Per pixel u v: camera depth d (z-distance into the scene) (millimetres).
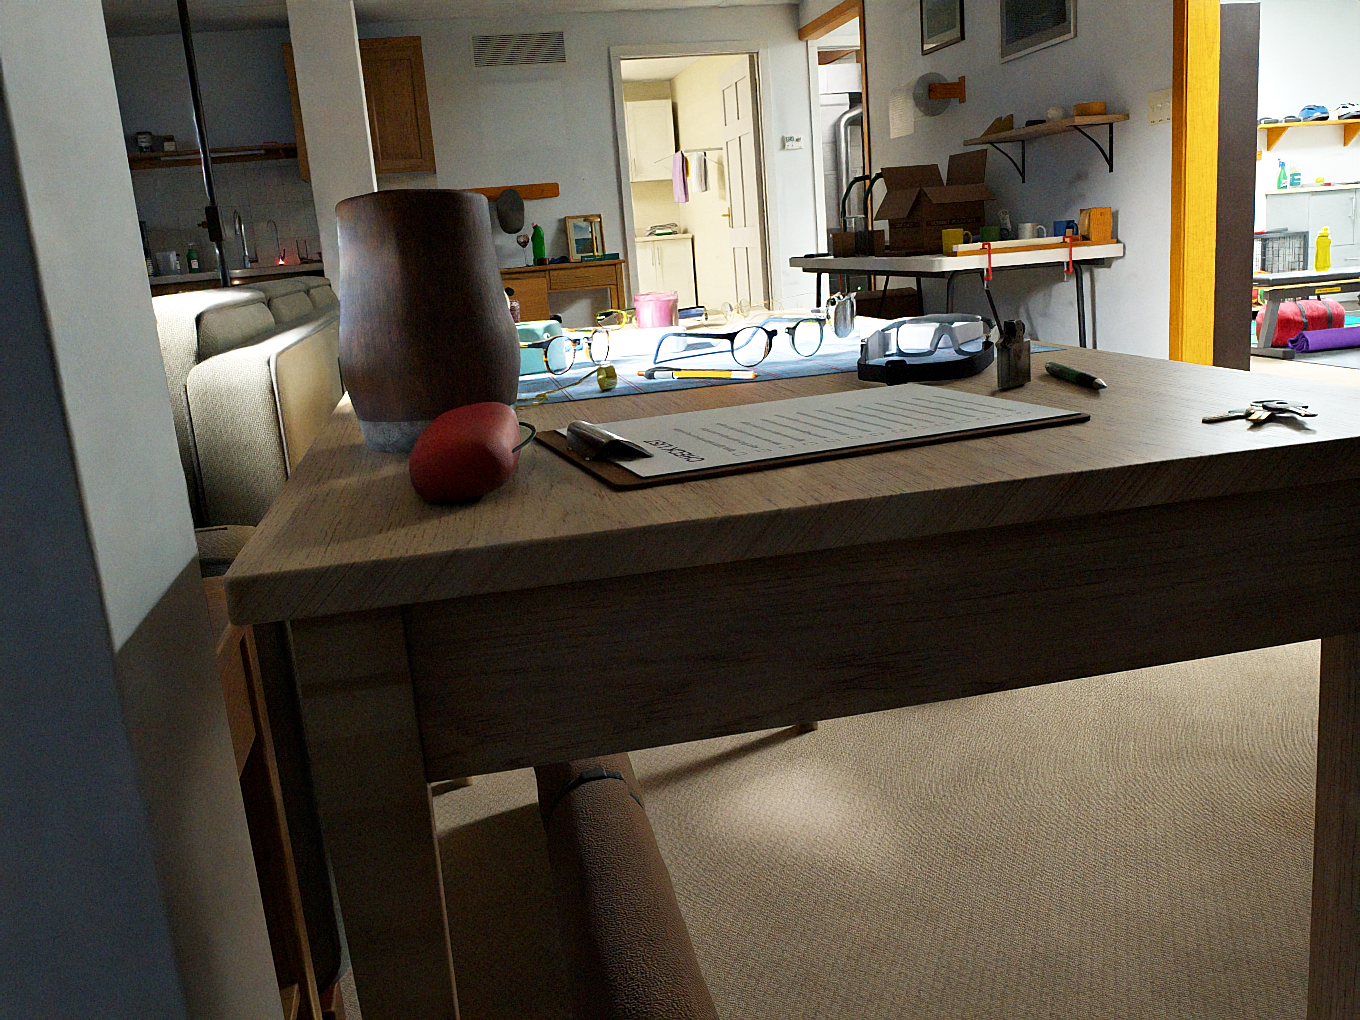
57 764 495
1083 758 1899
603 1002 1174
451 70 7200
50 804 498
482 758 608
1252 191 4032
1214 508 665
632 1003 1147
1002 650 657
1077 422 732
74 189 510
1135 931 1434
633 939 1246
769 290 7981
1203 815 1691
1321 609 695
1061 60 4557
